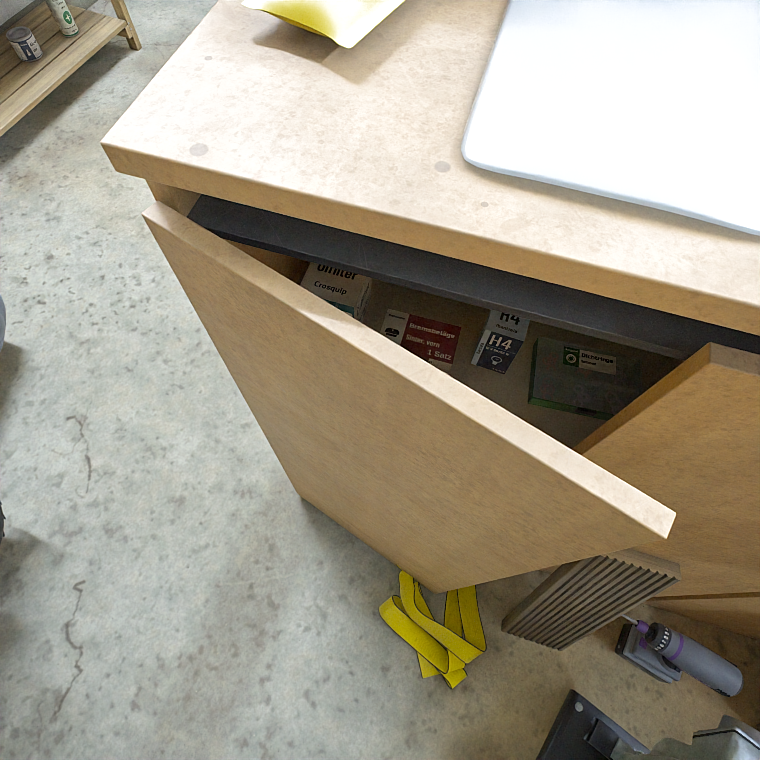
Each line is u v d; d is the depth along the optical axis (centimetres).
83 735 103.2
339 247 39.6
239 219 40.6
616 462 51.3
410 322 70.1
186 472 128.8
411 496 55.5
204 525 122.9
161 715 105.1
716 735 81.0
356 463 59.2
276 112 33.6
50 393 137.7
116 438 132.4
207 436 133.4
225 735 103.9
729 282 28.1
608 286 29.5
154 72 203.3
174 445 132.0
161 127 32.6
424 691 108.4
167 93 34.2
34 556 118.5
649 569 76.7
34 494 125.1
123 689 107.0
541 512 35.8
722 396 35.8
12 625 111.9
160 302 152.4
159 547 120.3
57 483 126.5
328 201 30.3
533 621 103.9
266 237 39.9
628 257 28.7
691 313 29.4
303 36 37.7
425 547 75.4
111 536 121.1
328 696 107.5
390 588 117.6
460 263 39.2
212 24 38.1
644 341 36.4
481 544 53.4
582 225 29.8
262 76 35.4
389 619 110.8
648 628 96.1
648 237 29.5
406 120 33.6
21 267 156.9
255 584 117.2
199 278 40.9
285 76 35.4
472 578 72.1
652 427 42.7
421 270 38.8
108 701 105.9
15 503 124.0
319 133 32.8
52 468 128.2
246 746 103.1
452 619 114.5
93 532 121.4
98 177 175.6
